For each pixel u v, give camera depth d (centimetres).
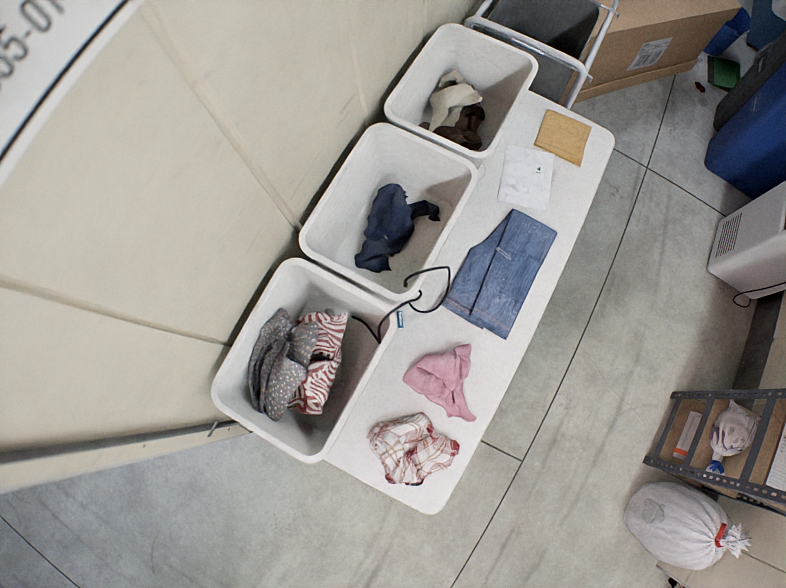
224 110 58.2
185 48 45.0
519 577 162.8
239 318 97.3
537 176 120.5
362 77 93.9
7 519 165.6
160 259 61.1
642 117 208.9
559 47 156.6
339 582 163.1
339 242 114.9
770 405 113.0
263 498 171.0
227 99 57.5
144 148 47.6
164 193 55.2
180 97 48.8
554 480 171.8
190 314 76.5
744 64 219.8
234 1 47.5
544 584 161.7
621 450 173.8
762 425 112.4
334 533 167.9
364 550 166.3
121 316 58.9
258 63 59.3
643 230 195.1
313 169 96.0
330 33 72.1
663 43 178.8
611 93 212.0
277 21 57.5
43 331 43.9
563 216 118.1
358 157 102.1
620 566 162.3
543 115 125.2
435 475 104.0
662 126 207.9
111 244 49.8
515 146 122.5
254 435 176.8
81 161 39.5
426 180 114.3
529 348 183.9
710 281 189.5
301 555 165.7
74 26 30.7
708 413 144.4
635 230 195.1
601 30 126.6
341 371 105.3
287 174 86.1
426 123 121.5
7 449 43.9
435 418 107.0
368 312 102.3
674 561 129.2
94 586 159.8
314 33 67.7
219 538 166.8
